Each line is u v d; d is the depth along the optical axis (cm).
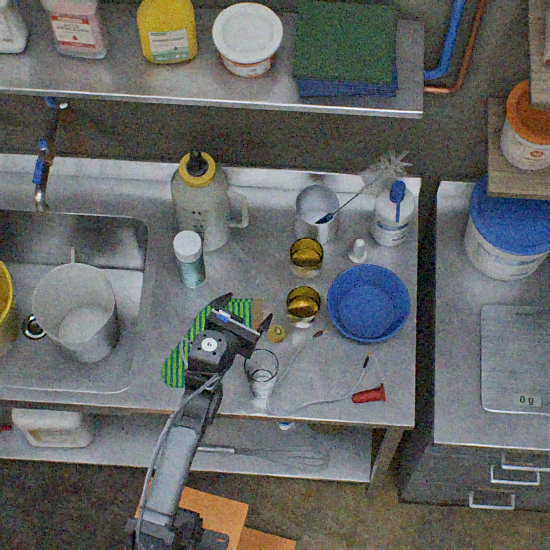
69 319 281.5
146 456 306.6
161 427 310.0
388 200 244.4
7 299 279.3
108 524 318.8
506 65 213.1
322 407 242.3
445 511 320.8
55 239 274.3
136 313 282.6
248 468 305.4
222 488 323.2
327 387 244.2
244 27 192.6
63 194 263.1
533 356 243.3
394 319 249.7
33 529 318.1
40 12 201.9
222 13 193.0
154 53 193.7
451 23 197.0
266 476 306.3
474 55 210.8
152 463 188.0
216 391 193.3
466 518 320.1
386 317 250.5
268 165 256.6
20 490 322.6
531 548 316.7
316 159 252.4
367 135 241.0
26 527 318.4
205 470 305.2
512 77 216.8
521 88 208.3
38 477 324.2
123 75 196.5
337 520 319.6
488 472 269.7
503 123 220.8
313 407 242.3
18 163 260.9
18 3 202.6
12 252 282.9
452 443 237.3
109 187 263.9
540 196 215.1
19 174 265.2
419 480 282.3
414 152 246.5
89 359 273.9
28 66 197.2
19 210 261.3
